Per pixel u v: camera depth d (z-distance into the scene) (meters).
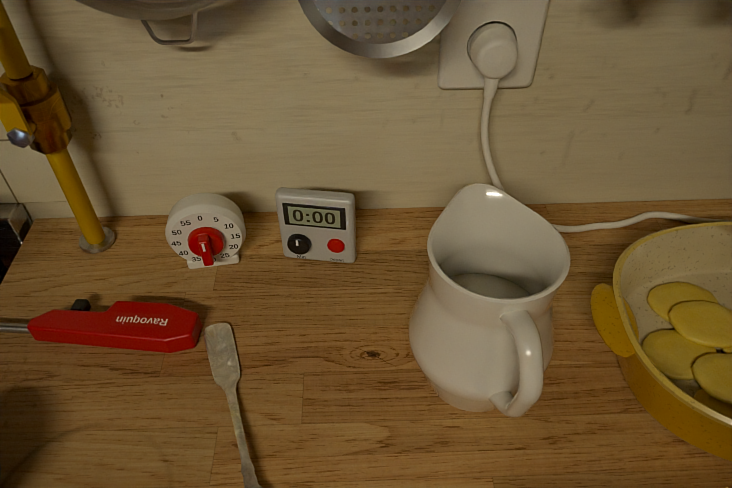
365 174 0.589
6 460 0.431
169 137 0.552
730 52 0.506
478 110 0.540
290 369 0.482
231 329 0.508
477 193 0.415
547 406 0.456
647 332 0.493
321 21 0.395
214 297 0.537
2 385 0.476
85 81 0.509
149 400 0.464
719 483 0.412
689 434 0.419
